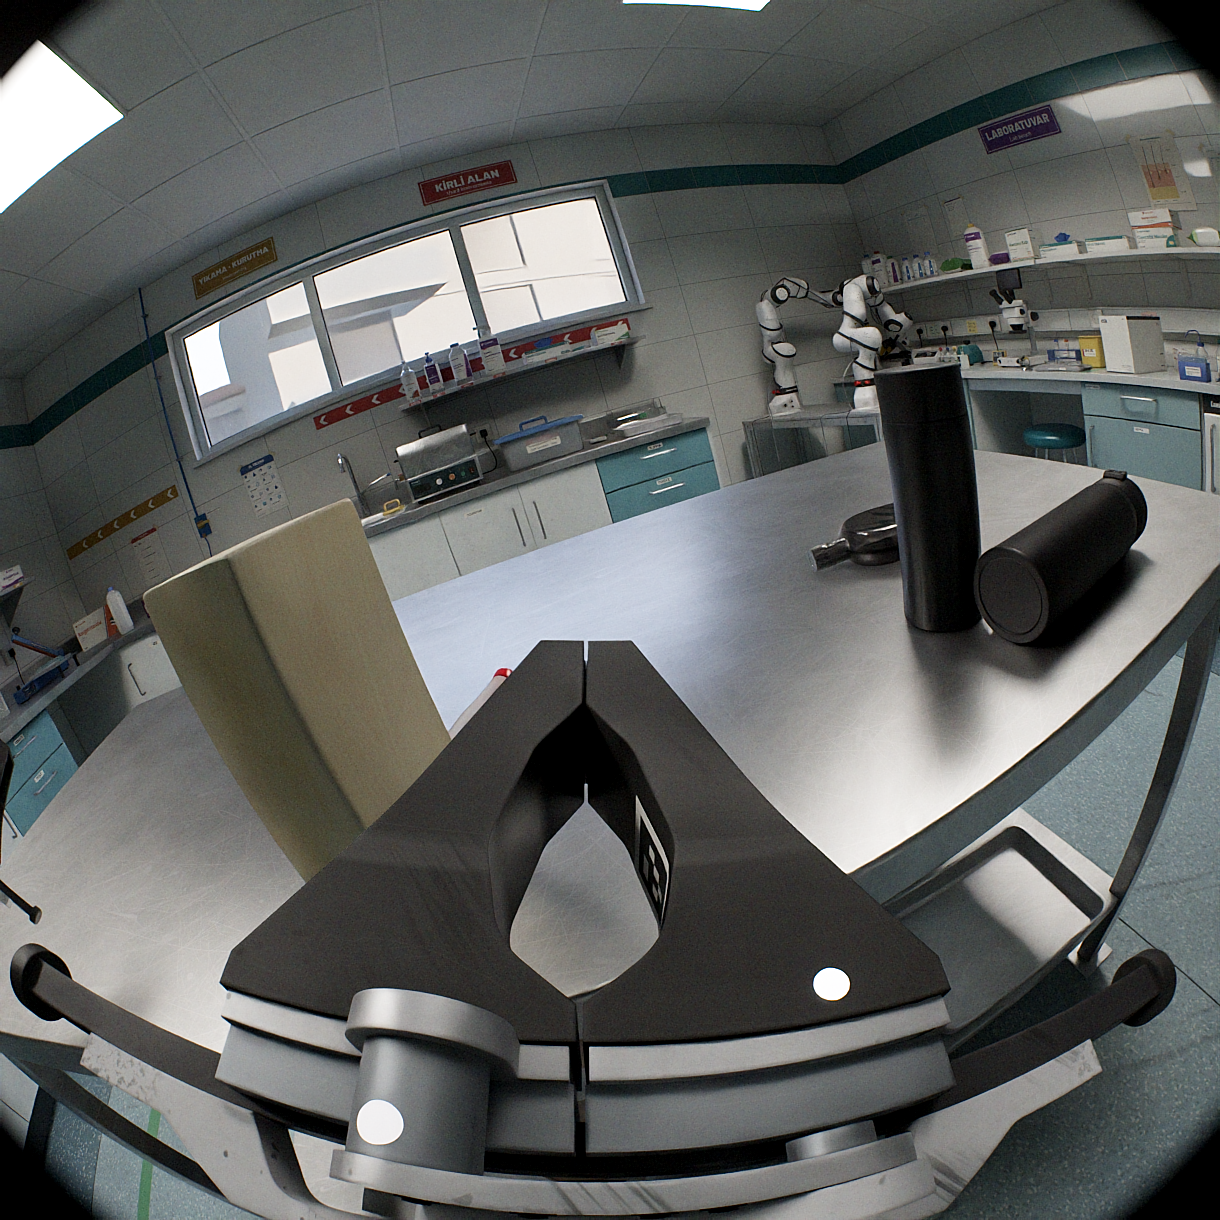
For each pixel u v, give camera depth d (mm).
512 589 780
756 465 3111
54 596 2154
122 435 2274
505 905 79
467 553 2388
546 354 2602
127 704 2131
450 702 506
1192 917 581
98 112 668
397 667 235
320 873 62
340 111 1507
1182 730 474
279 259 2278
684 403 3077
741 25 1478
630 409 2999
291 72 1103
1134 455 1428
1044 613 300
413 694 242
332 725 188
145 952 246
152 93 783
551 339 2639
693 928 58
